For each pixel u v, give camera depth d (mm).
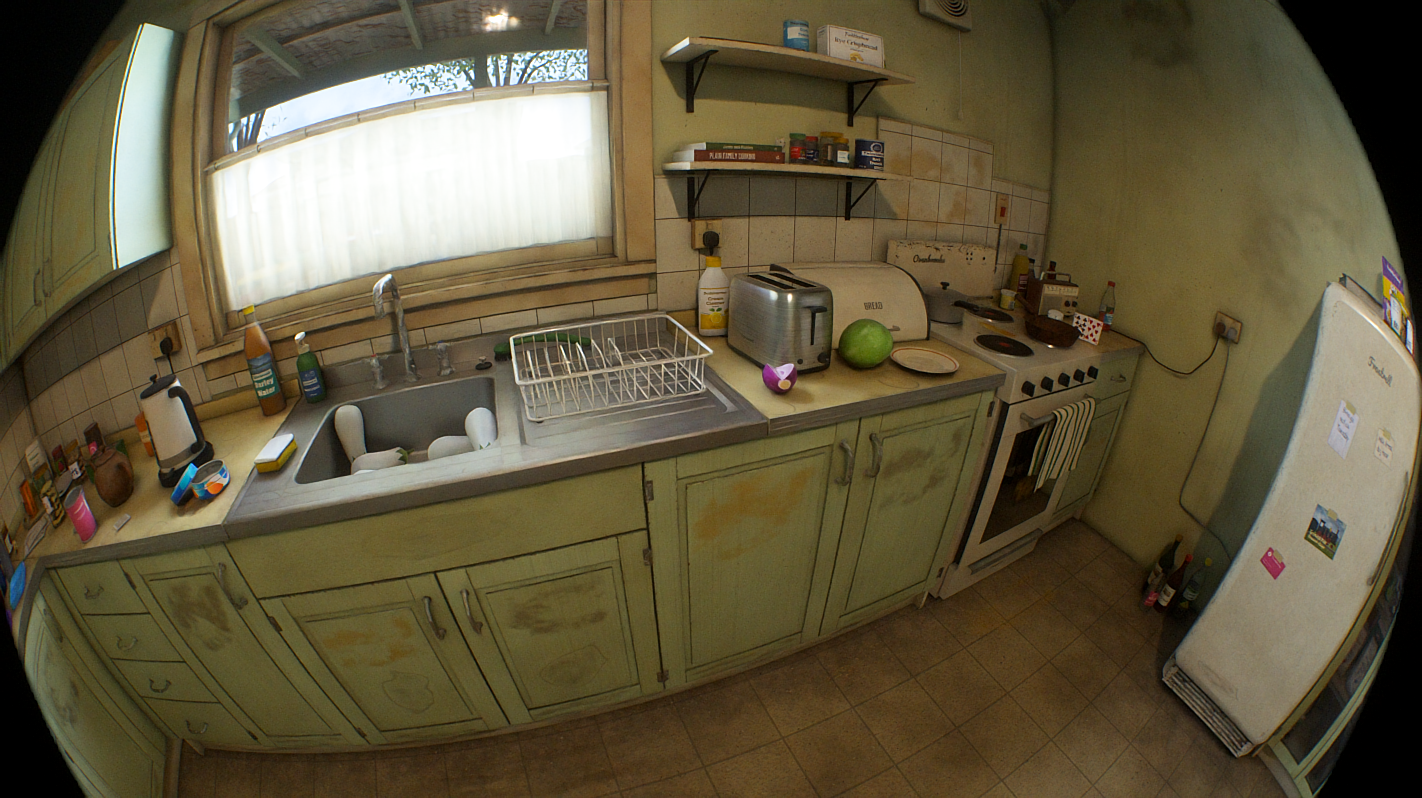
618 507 940
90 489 628
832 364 1212
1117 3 995
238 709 787
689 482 982
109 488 563
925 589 1544
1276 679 576
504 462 833
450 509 813
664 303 1424
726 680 1422
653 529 994
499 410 1009
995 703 1244
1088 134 1493
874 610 1469
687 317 1454
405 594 849
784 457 1044
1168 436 1494
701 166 1082
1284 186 675
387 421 1128
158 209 652
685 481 978
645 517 974
